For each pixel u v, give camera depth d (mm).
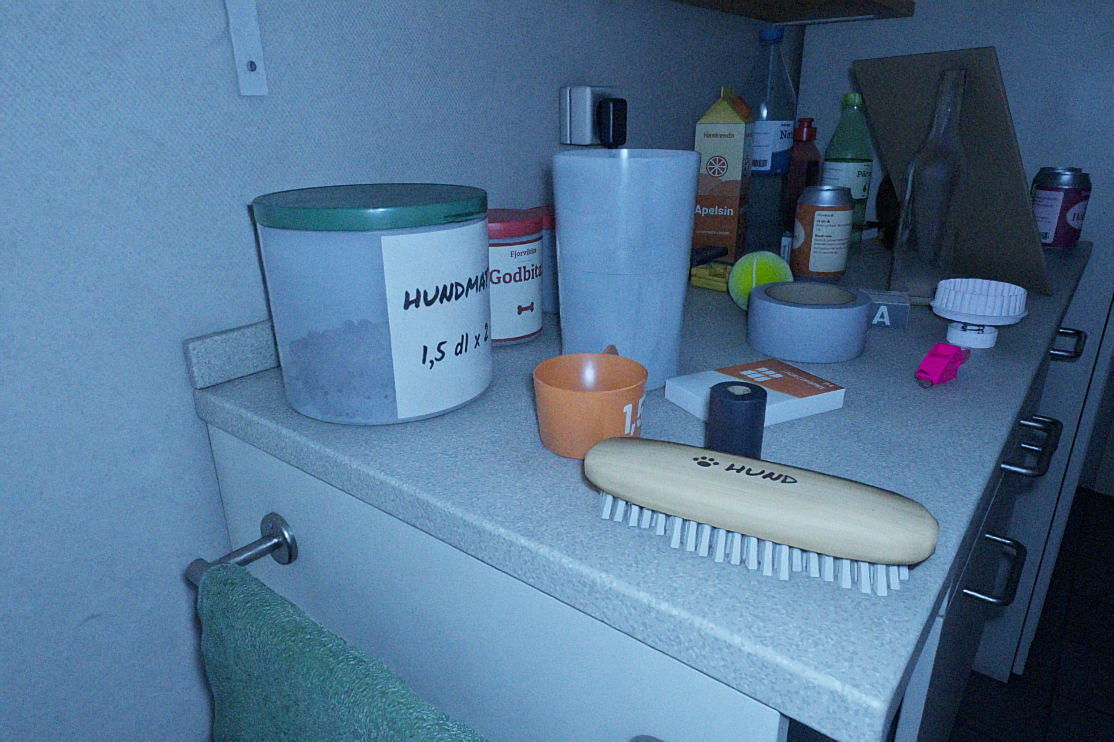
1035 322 715
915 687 630
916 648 296
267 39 560
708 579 329
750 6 1045
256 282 595
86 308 500
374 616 486
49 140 462
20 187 455
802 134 1216
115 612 561
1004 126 722
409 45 665
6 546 492
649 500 347
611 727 361
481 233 505
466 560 399
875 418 498
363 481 441
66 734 551
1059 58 1115
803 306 598
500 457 447
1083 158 1131
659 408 518
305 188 556
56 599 524
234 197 566
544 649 377
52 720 540
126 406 535
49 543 513
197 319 563
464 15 709
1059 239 1013
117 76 485
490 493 405
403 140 683
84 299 497
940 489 404
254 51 548
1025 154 1177
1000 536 809
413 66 674
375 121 654
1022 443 1034
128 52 487
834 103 1338
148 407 547
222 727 513
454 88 719
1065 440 1256
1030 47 1134
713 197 1011
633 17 929
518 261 634
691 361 614
